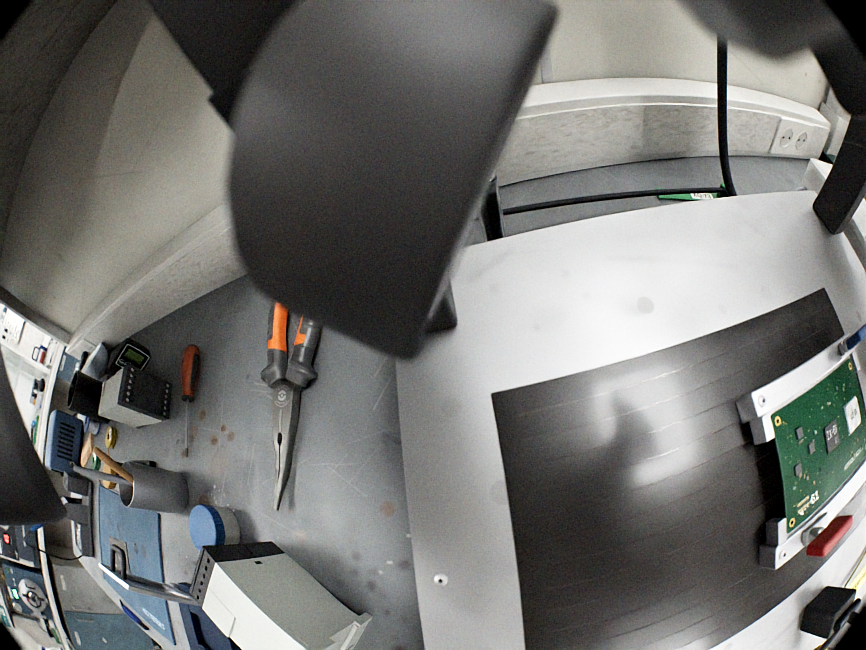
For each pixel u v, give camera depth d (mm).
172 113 205
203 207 326
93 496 322
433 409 145
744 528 71
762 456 81
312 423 256
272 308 296
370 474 222
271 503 232
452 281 174
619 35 182
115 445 348
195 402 315
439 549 115
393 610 169
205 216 331
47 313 391
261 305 345
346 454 235
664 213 151
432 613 101
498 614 95
